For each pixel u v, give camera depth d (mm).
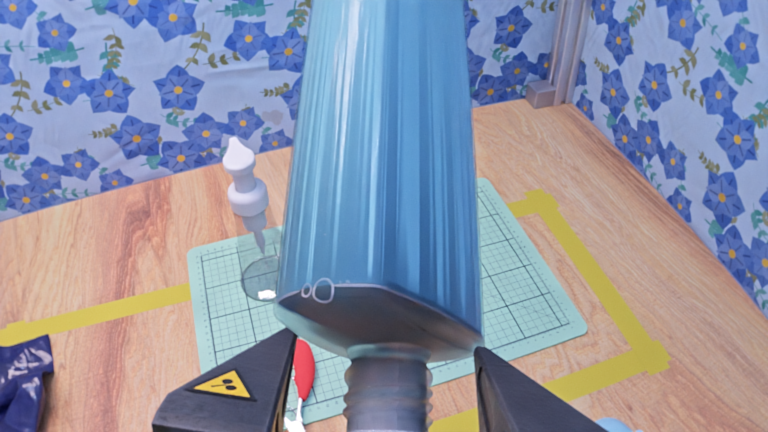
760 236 635
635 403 582
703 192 722
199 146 849
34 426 539
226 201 821
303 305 162
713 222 716
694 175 731
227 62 768
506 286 697
